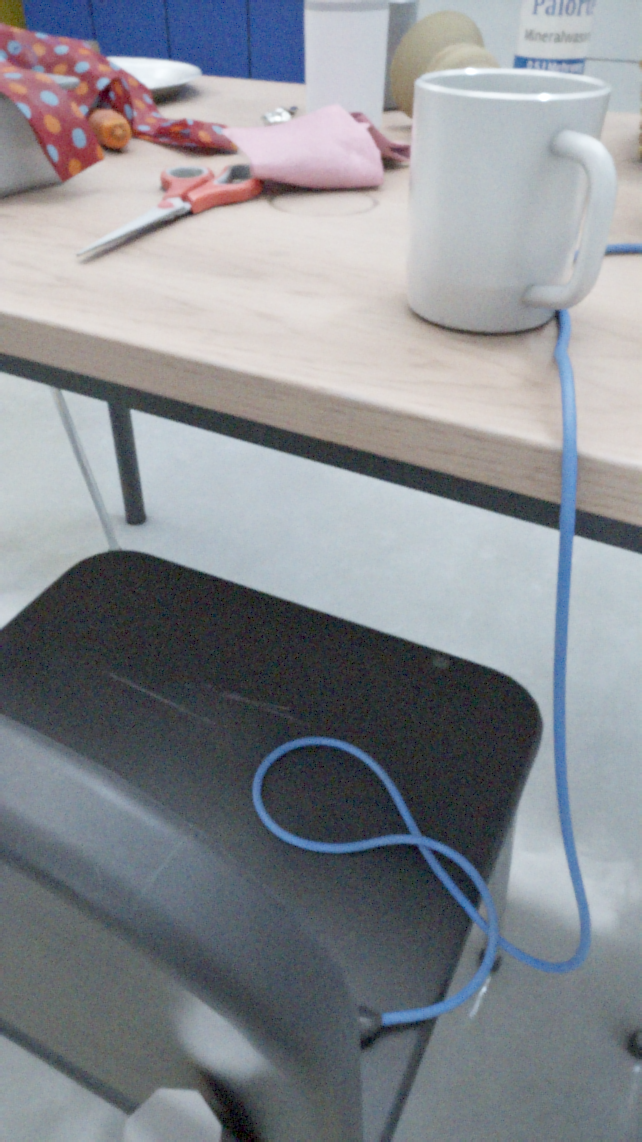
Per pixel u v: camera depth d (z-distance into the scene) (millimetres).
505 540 1489
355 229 495
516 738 546
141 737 543
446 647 1261
